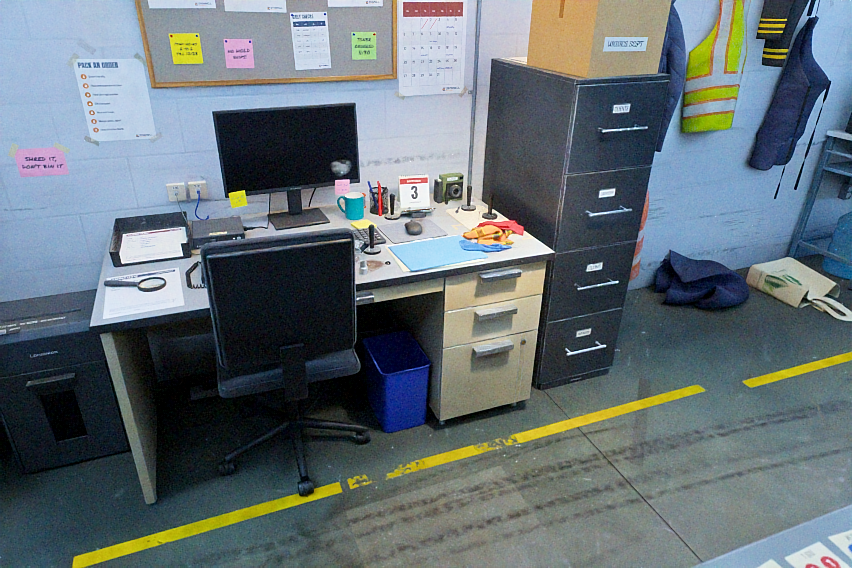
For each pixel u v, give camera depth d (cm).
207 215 239.8
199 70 215.1
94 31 199.7
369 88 241.8
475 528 195.5
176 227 228.1
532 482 213.9
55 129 207.7
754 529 197.5
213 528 194.0
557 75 211.7
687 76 296.0
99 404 211.4
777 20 290.8
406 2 232.5
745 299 335.2
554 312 244.2
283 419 225.8
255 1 212.1
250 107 228.1
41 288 228.7
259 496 206.2
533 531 194.9
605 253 240.4
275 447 227.8
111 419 215.6
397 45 238.5
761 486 214.5
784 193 364.0
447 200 257.1
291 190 231.8
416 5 234.4
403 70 243.6
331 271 171.8
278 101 230.9
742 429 241.8
